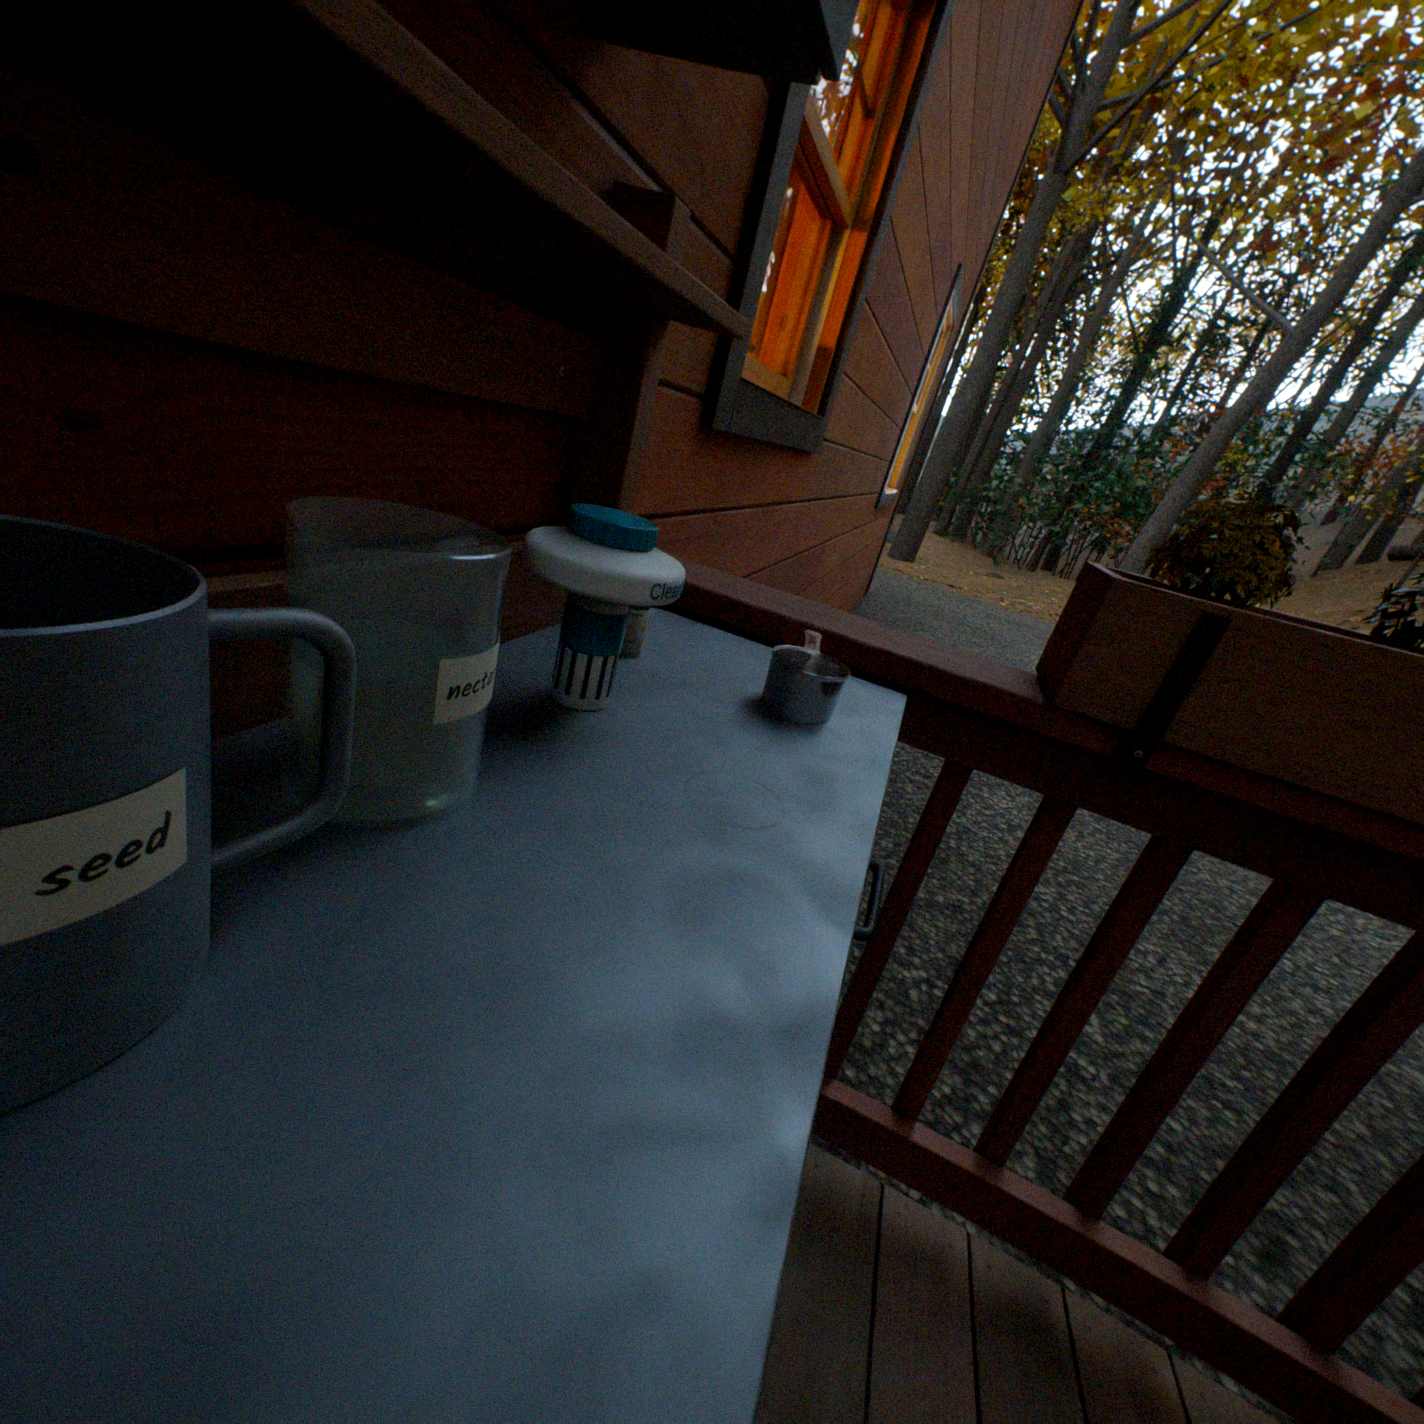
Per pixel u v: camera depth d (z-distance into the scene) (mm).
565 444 788
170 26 332
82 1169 209
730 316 692
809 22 527
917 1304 1070
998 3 2278
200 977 266
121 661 188
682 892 377
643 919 350
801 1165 256
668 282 551
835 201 1595
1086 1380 1058
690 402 1078
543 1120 246
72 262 333
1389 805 713
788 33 541
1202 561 755
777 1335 988
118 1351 181
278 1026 255
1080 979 973
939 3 1617
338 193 456
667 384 980
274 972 274
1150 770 783
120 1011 229
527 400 656
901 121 1685
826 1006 329
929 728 896
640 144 735
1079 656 755
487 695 380
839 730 656
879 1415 950
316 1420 176
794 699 641
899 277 2365
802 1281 1052
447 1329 194
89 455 382
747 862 418
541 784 438
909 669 831
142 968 230
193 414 418
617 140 698
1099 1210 1069
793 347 1831
